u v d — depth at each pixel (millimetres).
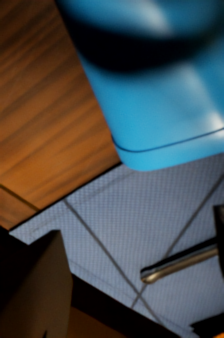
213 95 270
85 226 433
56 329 113
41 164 397
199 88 269
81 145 383
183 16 252
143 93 274
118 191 405
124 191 405
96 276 473
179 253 446
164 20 252
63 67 342
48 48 334
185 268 446
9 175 407
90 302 623
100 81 278
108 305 639
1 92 358
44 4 315
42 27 325
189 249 442
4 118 372
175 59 261
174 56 261
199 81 267
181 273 463
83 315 607
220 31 260
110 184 401
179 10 251
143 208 415
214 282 467
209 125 279
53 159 393
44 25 324
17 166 401
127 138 294
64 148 386
